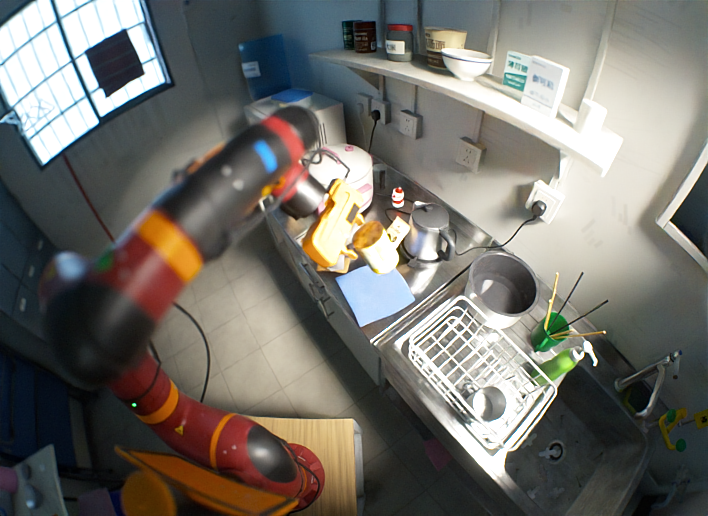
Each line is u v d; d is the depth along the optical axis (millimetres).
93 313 154
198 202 238
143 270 194
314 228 537
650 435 404
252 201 301
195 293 1832
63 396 960
